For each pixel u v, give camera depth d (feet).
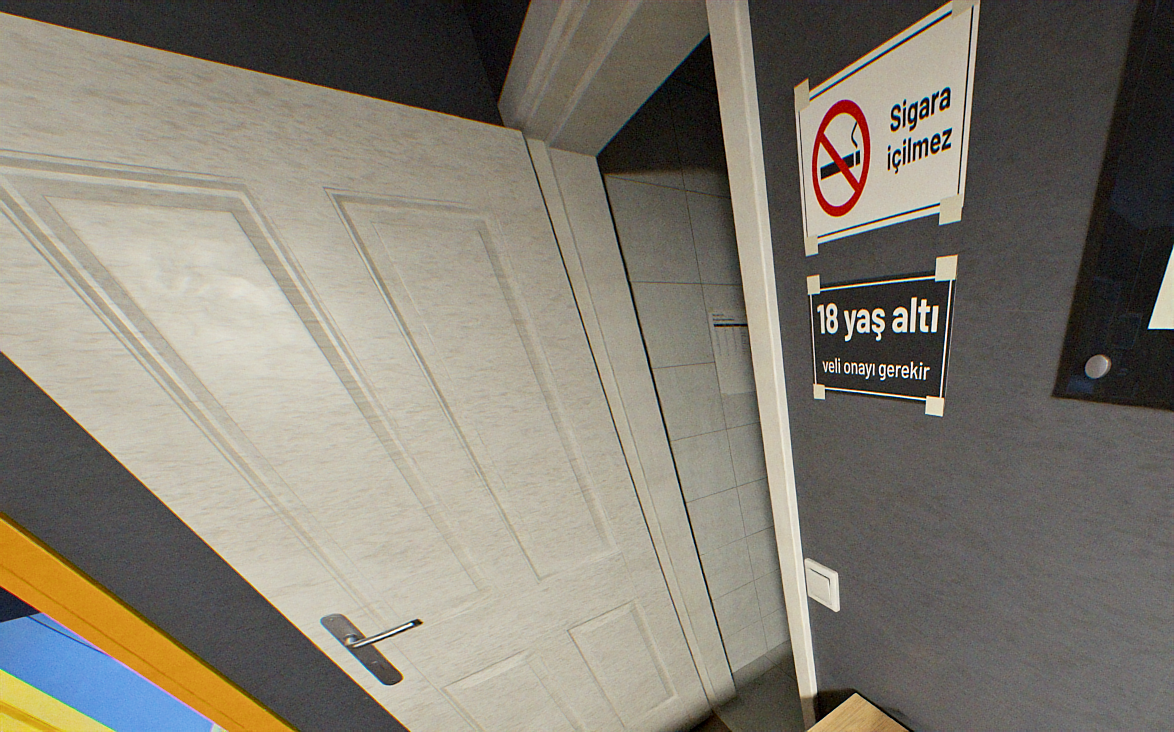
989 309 1.079
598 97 2.206
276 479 2.366
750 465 5.751
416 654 3.243
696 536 5.581
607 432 3.746
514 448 3.253
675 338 4.345
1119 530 1.093
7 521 2.022
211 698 2.827
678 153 3.651
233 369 2.094
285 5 2.042
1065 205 0.861
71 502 2.162
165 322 1.887
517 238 2.759
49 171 1.562
